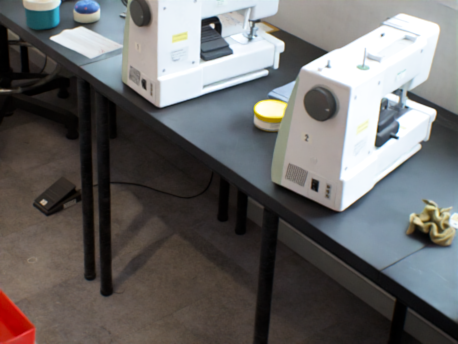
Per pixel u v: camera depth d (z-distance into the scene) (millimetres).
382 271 1646
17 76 3474
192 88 2177
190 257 2862
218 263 2839
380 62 1750
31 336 1409
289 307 2667
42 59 3969
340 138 1719
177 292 2714
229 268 2818
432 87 2263
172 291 2717
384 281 1645
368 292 2670
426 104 2213
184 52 2127
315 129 1753
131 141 3476
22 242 2909
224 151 1998
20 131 3522
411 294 1598
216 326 2589
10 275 2764
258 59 2273
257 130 2083
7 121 3588
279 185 1885
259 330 2069
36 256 2848
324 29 2513
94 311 2632
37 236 2938
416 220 1742
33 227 2980
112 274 2780
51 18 2537
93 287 2724
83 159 2541
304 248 2855
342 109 1692
